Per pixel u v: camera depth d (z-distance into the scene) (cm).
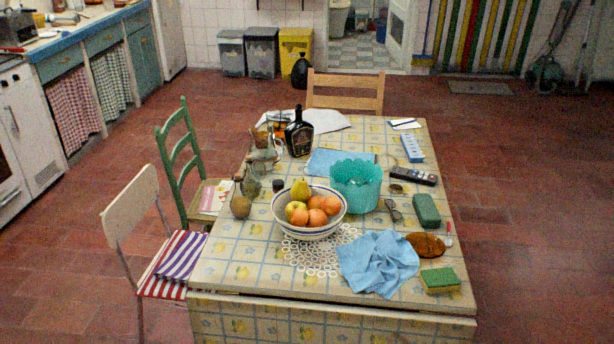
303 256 132.7
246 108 412.8
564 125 375.5
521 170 314.4
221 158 333.3
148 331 199.9
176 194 191.1
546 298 214.0
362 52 559.6
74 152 331.1
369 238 132.6
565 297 214.5
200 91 450.6
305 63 439.3
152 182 170.6
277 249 135.6
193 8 480.1
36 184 282.1
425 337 119.2
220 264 130.2
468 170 315.1
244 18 478.6
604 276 226.0
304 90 450.2
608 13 401.7
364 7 648.0
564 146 344.0
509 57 460.9
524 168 316.7
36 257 242.3
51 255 243.5
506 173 311.2
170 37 461.7
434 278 120.5
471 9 453.2
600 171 312.3
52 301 215.5
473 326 114.5
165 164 183.1
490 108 407.3
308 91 251.0
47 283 225.7
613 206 276.9
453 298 118.3
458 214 271.7
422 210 145.1
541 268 231.3
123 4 380.8
